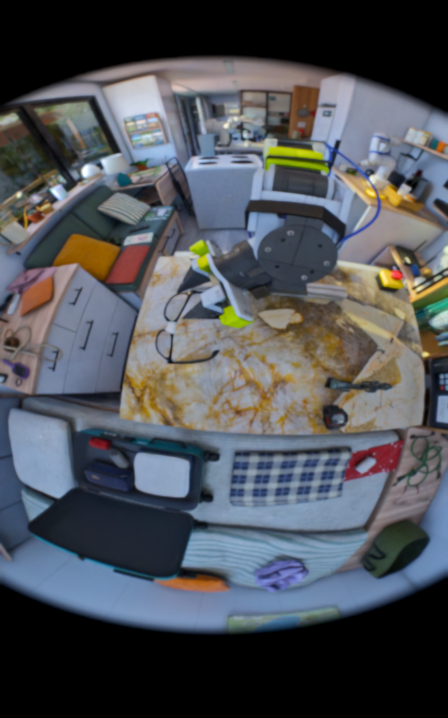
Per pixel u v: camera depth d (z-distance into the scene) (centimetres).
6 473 55.2
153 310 55.3
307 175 10.9
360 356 47.2
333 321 50.6
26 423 64.5
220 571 34.2
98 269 105.0
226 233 175.0
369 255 108.0
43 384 65.6
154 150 106.5
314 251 11.8
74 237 93.5
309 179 11.0
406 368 44.8
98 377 104.8
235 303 20.2
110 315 112.0
